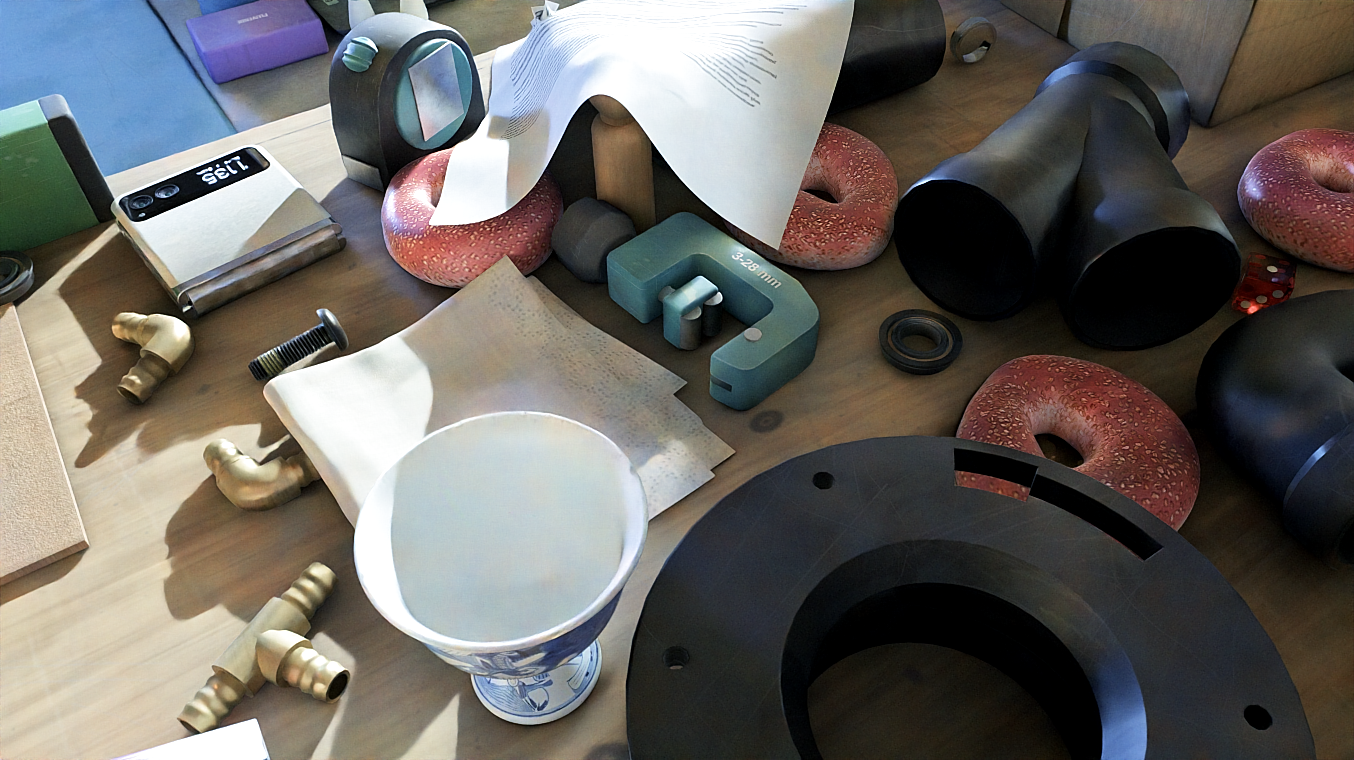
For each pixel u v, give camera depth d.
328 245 0.492
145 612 0.369
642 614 0.301
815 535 0.318
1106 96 0.462
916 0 0.547
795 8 0.532
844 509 0.324
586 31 0.515
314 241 0.486
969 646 0.347
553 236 0.469
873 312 0.465
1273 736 0.272
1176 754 0.269
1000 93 0.583
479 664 0.284
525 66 0.565
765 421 0.423
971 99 0.579
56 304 0.481
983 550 0.314
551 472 0.326
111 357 0.457
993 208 0.443
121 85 2.061
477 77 0.553
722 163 0.470
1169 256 0.438
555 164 0.547
